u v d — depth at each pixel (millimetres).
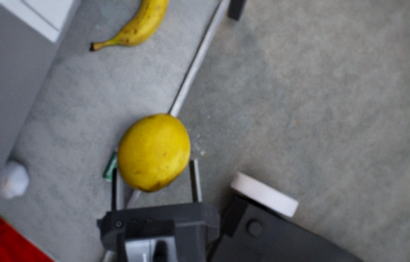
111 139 758
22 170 728
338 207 1648
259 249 1432
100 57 762
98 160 757
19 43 142
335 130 1657
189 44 762
